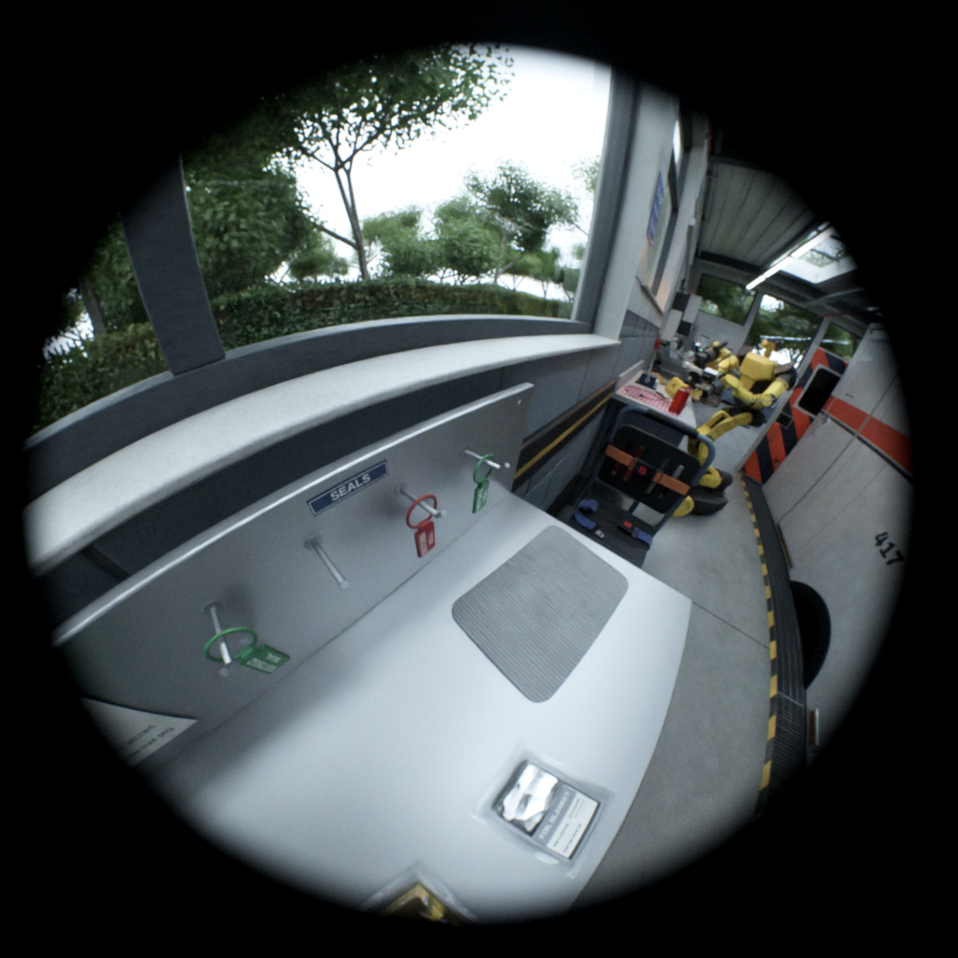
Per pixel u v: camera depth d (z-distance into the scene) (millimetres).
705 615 1044
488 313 5627
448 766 170
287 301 2611
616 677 235
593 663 251
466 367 254
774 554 1346
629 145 364
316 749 164
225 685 149
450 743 187
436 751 180
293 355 209
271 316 2617
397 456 206
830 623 667
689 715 688
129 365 1532
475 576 341
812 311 2743
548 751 181
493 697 224
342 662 238
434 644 267
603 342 630
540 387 461
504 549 379
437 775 162
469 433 273
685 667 853
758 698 659
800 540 1206
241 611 143
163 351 120
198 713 129
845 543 777
